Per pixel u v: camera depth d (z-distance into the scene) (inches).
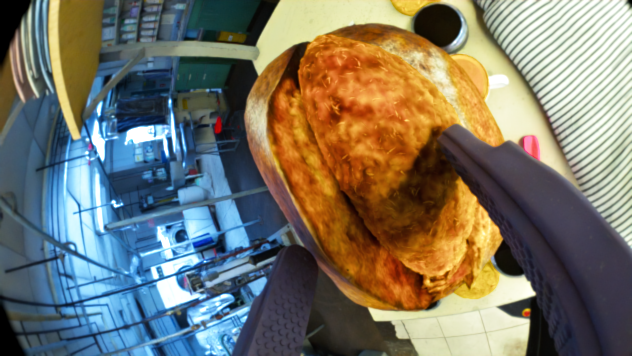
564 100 4.34
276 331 2.95
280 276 3.74
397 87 3.11
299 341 3.10
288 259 4.20
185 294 147.91
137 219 40.34
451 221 3.52
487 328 36.93
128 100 46.05
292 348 2.88
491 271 8.54
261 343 2.59
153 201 191.83
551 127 5.80
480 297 9.05
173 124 90.90
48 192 33.92
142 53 11.72
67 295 30.04
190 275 62.38
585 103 3.62
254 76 90.52
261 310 3.09
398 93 3.05
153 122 52.69
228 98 117.21
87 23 4.27
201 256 173.41
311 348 99.90
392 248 4.06
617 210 2.48
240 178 120.74
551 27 3.58
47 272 21.43
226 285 83.00
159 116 55.18
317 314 91.07
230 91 113.70
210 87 105.88
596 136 3.46
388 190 3.24
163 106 54.57
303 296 3.86
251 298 162.69
